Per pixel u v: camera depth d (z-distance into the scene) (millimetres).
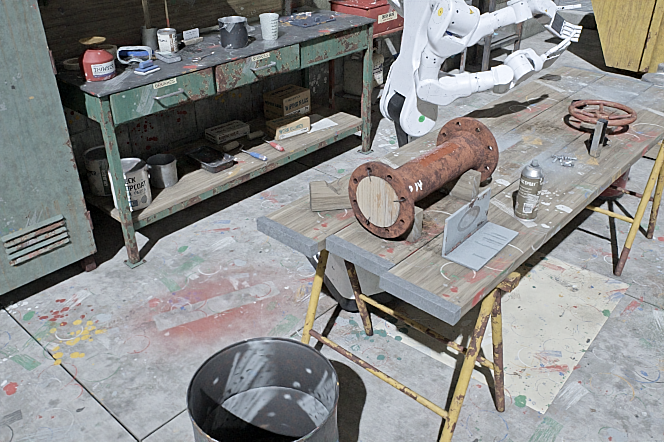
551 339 2496
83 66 2624
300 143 3658
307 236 1750
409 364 2376
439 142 2005
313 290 2116
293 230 1776
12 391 2258
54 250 2702
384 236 1706
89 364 2382
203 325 2575
